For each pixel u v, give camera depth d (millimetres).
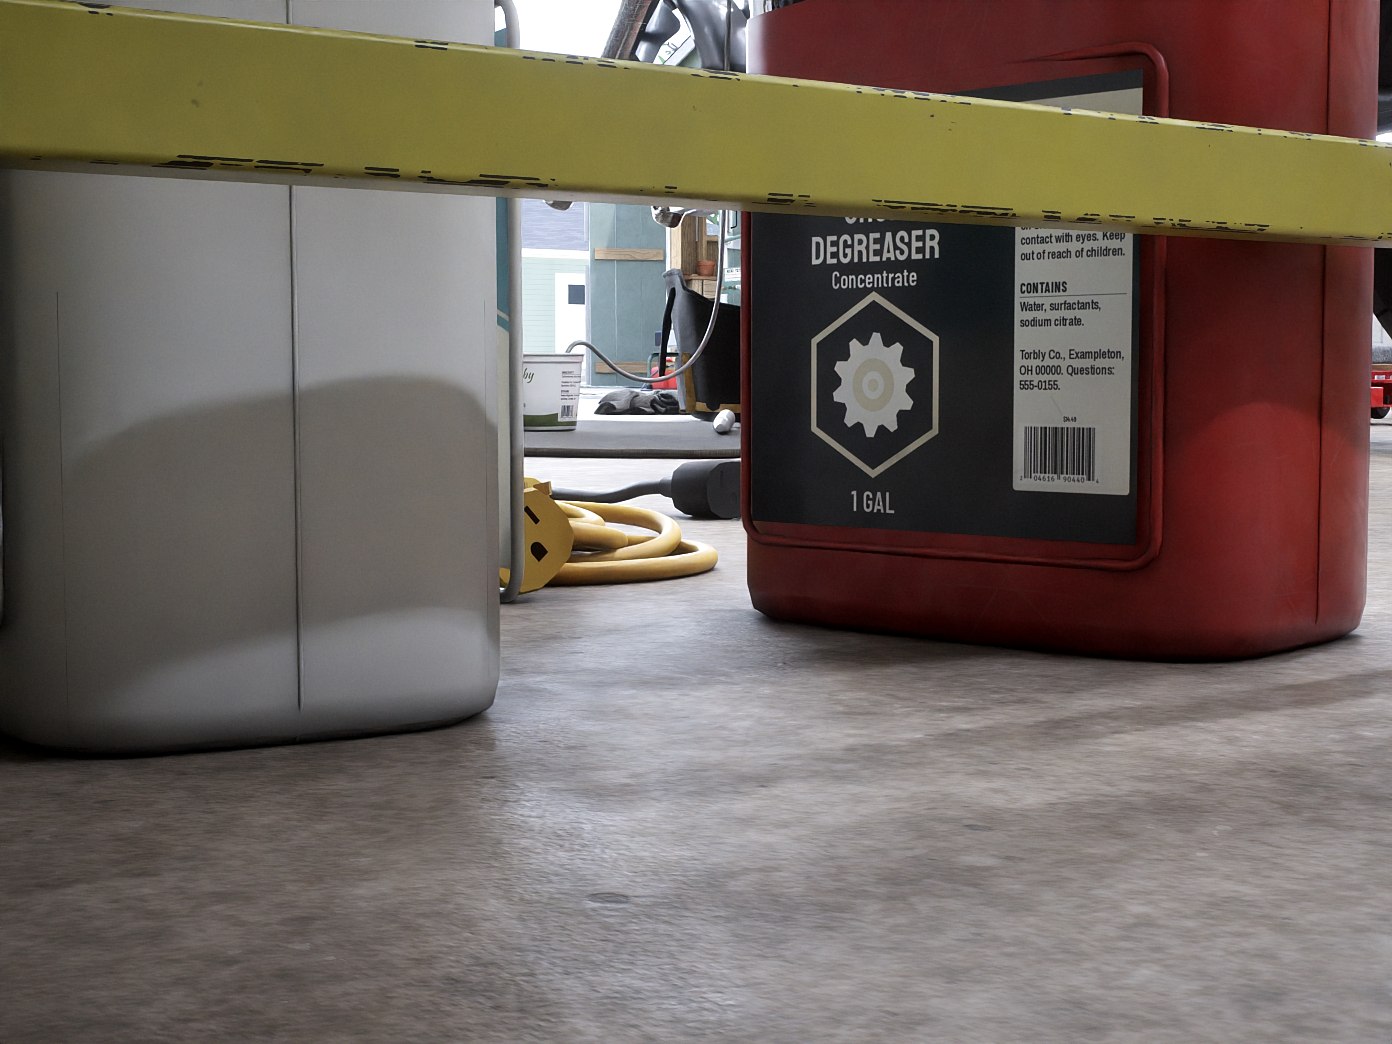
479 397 425
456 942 265
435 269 413
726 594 690
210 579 393
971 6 542
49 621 389
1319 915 277
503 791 361
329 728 408
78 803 352
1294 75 519
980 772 378
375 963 255
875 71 566
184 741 395
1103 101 514
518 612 638
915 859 310
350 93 333
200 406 390
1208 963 254
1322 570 544
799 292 589
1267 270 515
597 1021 232
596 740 412
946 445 555
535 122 353
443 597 419
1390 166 493
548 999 240
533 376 2619
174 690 392
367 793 360
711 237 16065
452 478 419
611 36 2984
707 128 375
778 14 593
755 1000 240
